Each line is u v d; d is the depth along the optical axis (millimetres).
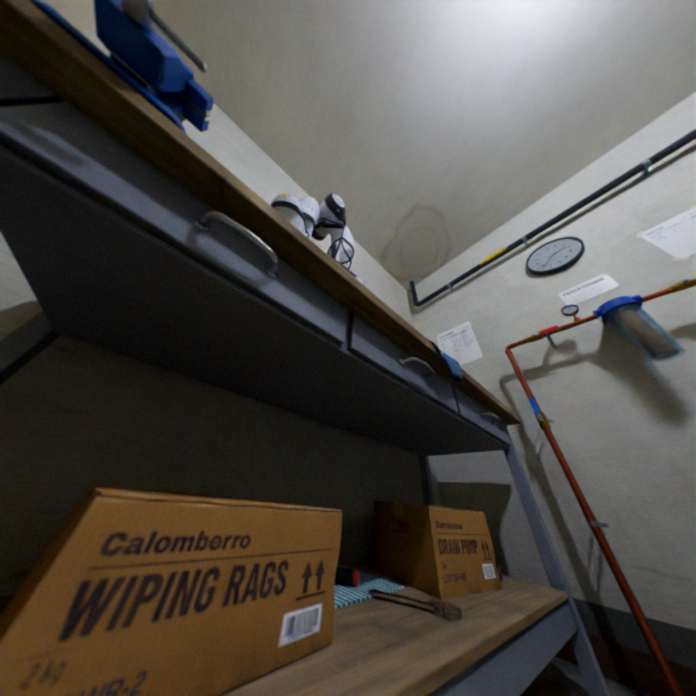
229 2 1207
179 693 205
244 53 1343
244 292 357
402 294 2531
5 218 282
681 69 1255
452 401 729
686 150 1220
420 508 667
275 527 320
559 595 665
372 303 518
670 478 813
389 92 1419
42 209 268
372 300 515
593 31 1183
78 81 267
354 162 1726
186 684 209
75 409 529
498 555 1064
